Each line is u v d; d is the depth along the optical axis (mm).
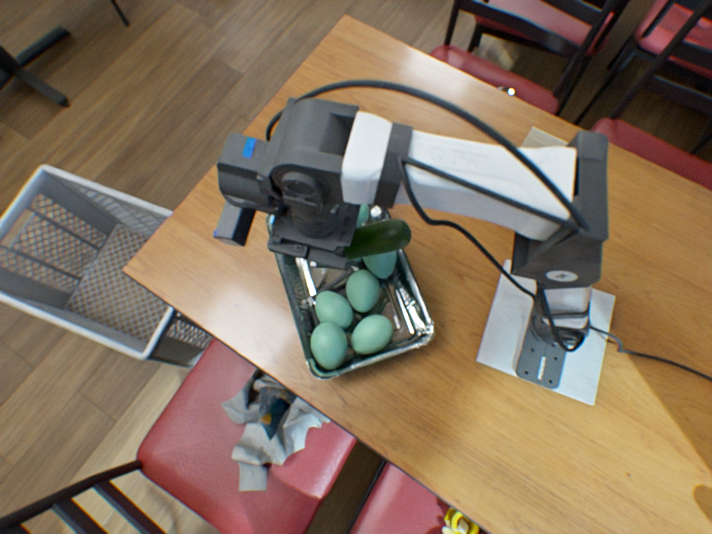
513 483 660
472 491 657
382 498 889
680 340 727
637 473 662
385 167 330
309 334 704
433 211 814
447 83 912
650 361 716
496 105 891
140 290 1545
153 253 795
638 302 749
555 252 339
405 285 730
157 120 1787
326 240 513
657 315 741
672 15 1296
